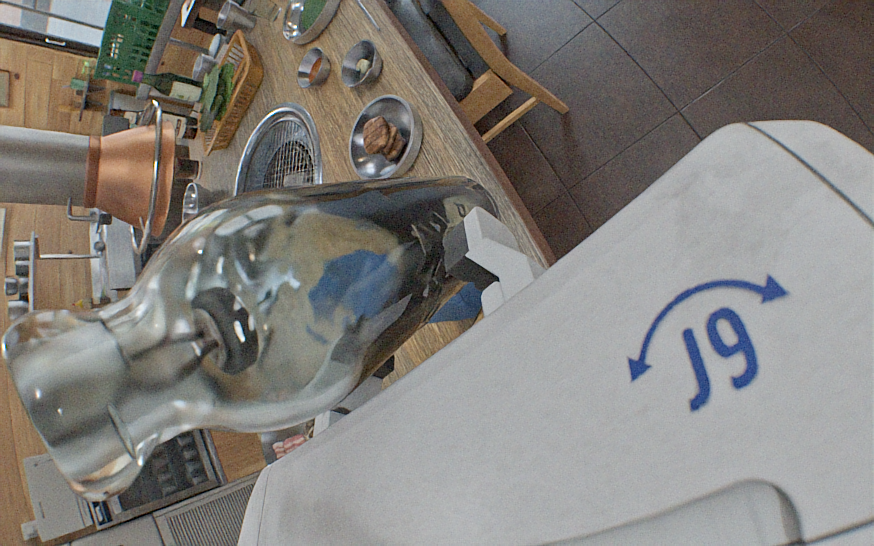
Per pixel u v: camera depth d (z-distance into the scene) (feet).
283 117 1.989
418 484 0.178
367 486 0.213
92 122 6.860
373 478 0.212
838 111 1.870
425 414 0.202
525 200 3.561
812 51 1.924
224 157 2.441
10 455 3.497
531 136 3.492
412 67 1.363
